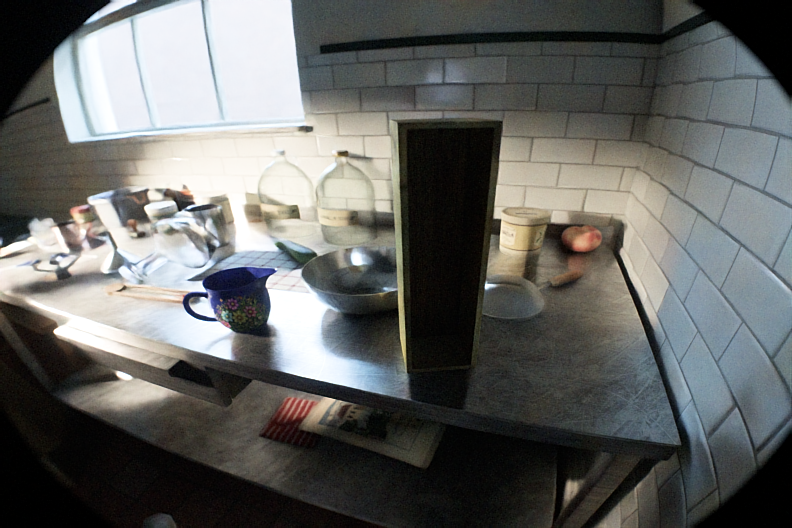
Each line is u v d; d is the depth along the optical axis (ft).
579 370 1.732
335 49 3.062
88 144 4.627
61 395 4.166
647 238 2.405
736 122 1.341
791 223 0.974
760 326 1.066
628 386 1.609
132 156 4.485
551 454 3.444
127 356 2.102
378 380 1.712
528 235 2.906
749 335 1.117
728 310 1.287
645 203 2.545
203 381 2.151
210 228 3.273
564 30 2.512
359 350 1.927
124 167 4.639
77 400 4.109
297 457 3.492
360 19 2.882
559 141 2.968
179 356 2.034
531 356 1.846
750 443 0.938
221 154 4.051
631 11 2.288
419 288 1.806
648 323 2.133
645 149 2.670
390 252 2.575
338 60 3.122
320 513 3.450
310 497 3.076
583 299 2.363
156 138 4.207
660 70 2.365
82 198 5.296
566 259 2.969
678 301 1.766
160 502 3.450
